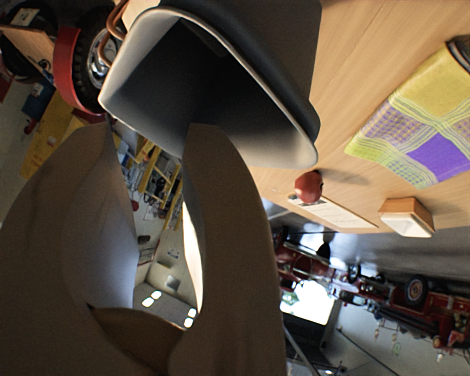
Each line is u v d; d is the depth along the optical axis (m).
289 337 9.311
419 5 0.118
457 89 0.141
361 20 0.162
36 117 2.649
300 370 10.886
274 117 0.173
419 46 0.149
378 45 0.175
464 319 3.756
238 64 0.246
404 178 0.322
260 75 0.097
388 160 0.315
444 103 0.165
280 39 0.120
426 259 4.036
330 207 0.693
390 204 0.436
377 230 0.707
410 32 0.144
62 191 0.053
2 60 1.208
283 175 0.631
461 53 0.113
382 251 5.198
